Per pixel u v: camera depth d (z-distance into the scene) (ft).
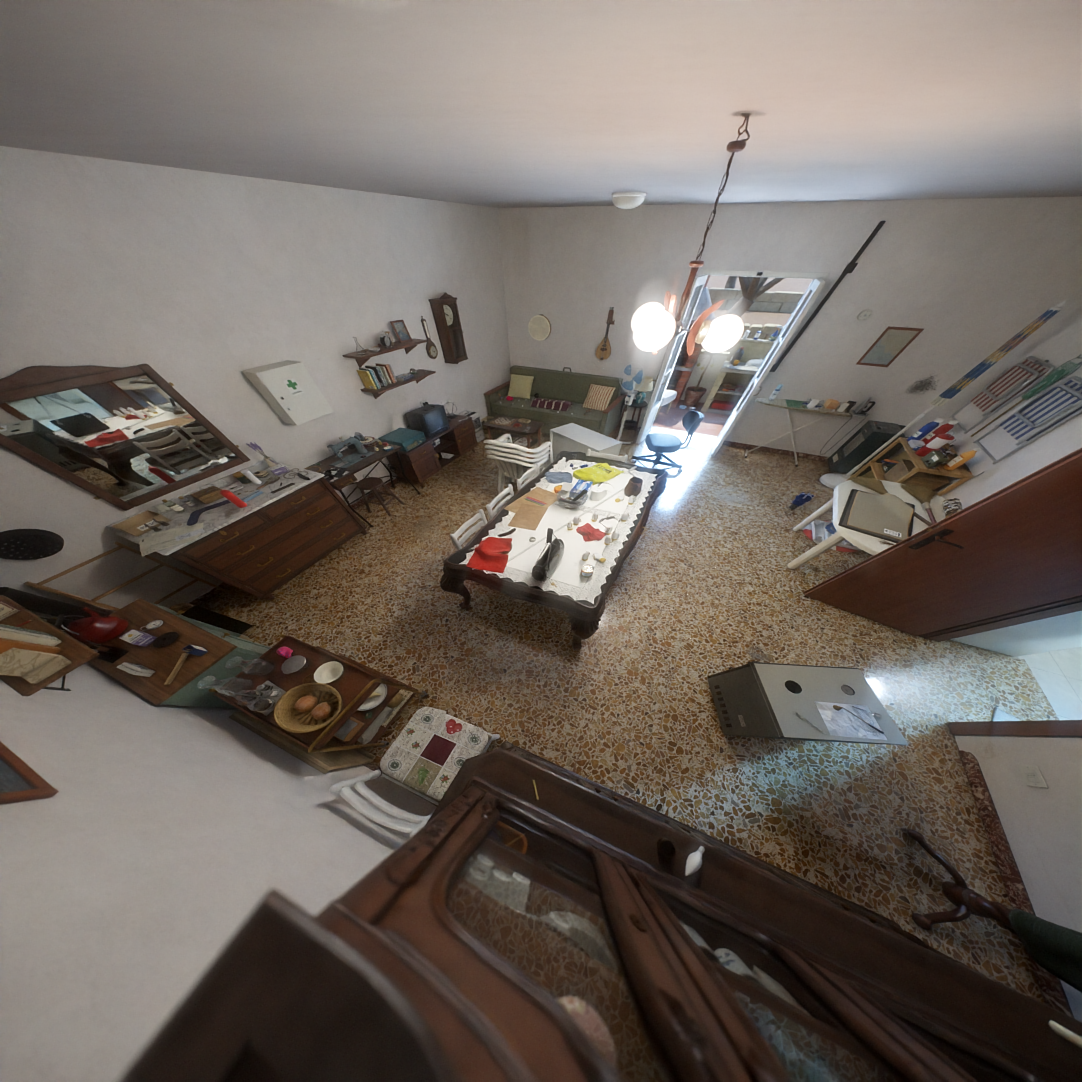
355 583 9.034
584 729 6.373
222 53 1.998
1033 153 3.973
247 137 3.657
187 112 2.945
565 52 1.950
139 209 5.158
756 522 11.141
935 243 8.555
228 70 2.200
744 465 13.994
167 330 5.958
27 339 4.818
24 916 1.577
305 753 4.839
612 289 11.971
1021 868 4.805
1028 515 5.054
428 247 9.661
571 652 7.565
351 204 7.551
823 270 9.674
